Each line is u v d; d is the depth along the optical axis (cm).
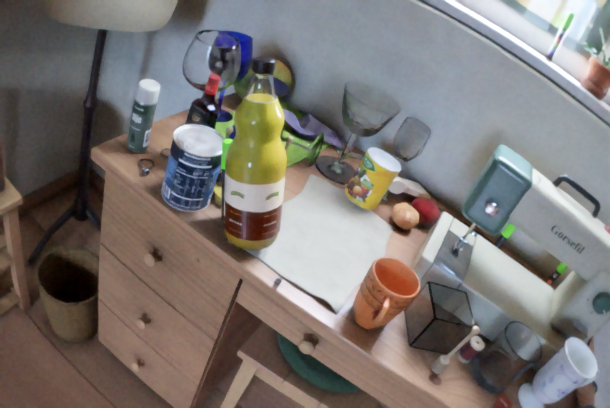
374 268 66.3
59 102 136.3
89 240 151.9
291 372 90.9
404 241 87.8
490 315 71.0
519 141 90.6
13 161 130.1
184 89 129.9
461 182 101.7
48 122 136.7
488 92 89.8
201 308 81.6
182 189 69.1
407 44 94.2
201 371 92.1
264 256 70.6
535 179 65.8
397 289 68.0
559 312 69.3
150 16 92.6
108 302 100.7
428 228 94.4
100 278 97.7
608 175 82.0
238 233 66.4
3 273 118.2
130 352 106.7
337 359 70.4
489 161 70.9
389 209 94.6
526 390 64.9
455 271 72.9
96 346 122.3
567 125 83.2
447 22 87.5
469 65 89.4
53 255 114.4
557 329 70.1
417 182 107.3
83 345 120.5
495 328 71.5
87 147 120.6
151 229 79.2
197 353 89.5
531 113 86.6
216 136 71.2
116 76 142.1
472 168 98.9
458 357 68.0
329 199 89.1
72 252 118.7
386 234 87.1
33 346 111.8
